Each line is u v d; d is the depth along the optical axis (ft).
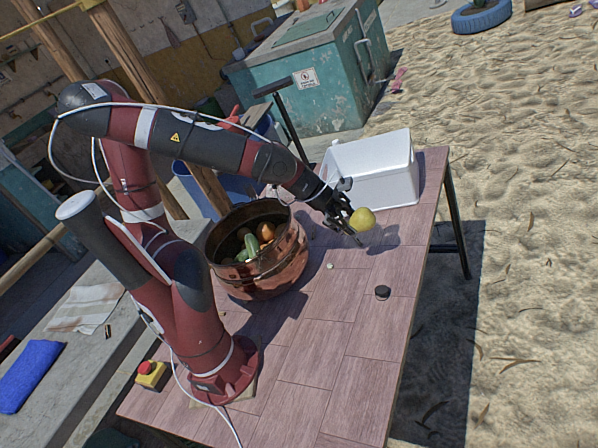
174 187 13.850
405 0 20.177
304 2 13.317
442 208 7.807
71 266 12.379
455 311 6.040
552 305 5.521
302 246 4.016
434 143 9.610
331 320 3.676
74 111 2.470
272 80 11.633
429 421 5.023
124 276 2.760
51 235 3.679
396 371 3.061
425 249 3.872
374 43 12.768
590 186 6.791
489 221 7.087
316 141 12.165
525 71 10.464
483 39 13.010
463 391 5.128
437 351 5.668
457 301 6.153
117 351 4.306
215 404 3.386
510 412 4.744
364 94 11.820
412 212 4.345
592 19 11.117
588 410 4.463
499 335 5.497
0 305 12.271
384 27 18.157
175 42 16.358
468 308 5.993
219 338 3.261
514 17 13.299
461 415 4.933
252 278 3.818
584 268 5.735
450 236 7.183
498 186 7.656
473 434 4.722
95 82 2.609
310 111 11.892
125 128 2.562
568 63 9.934
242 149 2.741
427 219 4.172
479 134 9.155
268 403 3.289
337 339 3.493
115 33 4.267
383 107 12.092
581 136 7.799
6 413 4.095
